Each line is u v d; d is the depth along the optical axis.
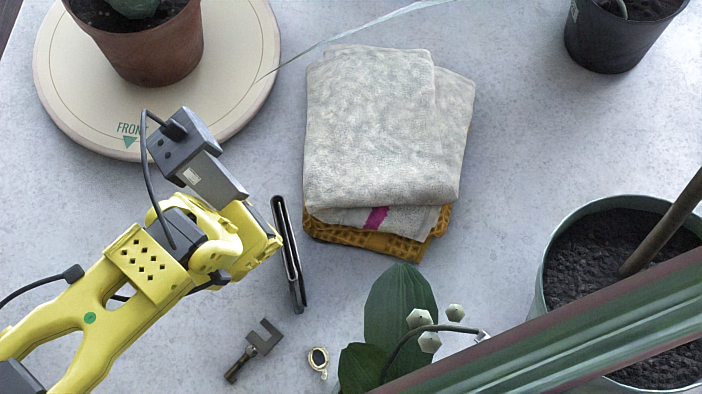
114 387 0.779
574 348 0.051
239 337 0.797
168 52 0.815
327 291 0.815
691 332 0.050
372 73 0.847
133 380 0.781
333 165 0.805
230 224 0.596
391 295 0.661
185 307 0.809
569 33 0.900
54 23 0.906
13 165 0.869
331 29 0.936
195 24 0.823
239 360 0.780
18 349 0.526
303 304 0.810
